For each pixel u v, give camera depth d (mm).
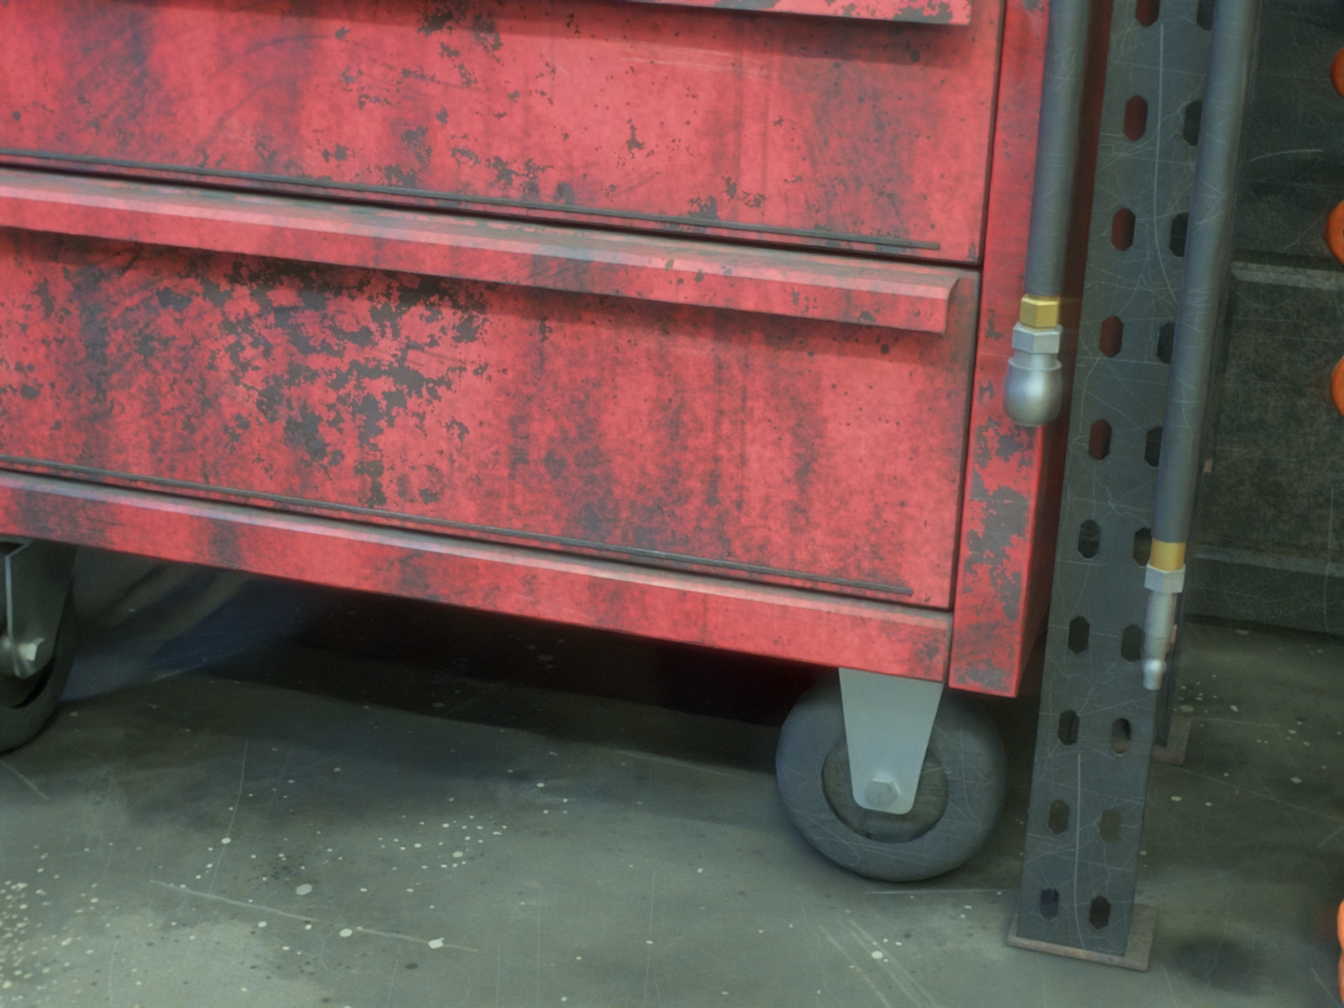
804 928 1103
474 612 1470
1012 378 933
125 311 1114
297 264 1073
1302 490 1432
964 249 966
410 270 1026
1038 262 913
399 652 1405
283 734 1290
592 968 1062
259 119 1052
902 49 944
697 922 1105
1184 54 921
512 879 1140
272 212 1049
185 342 1109
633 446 1051
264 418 1110
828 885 1144
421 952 1071
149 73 1062
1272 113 1356
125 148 1081
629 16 977
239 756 1261
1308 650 1453
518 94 1006
